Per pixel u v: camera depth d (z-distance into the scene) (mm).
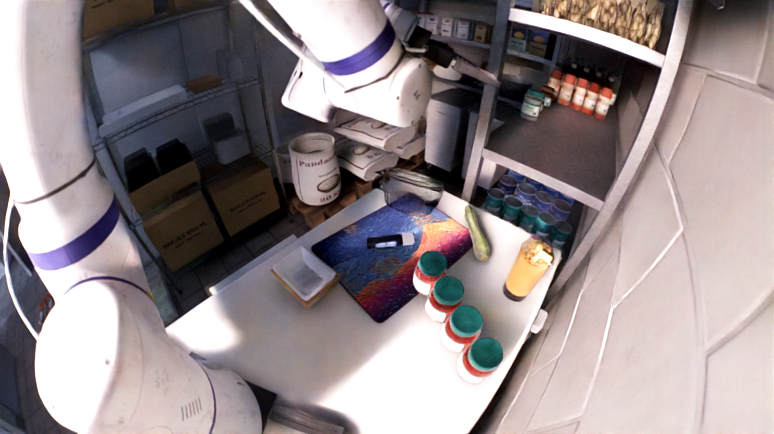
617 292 379
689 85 323
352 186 2253
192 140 1410
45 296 774
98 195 183
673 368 138
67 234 132
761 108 108
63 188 128
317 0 199
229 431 219
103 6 447
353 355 431
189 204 1183
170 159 1107
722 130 191
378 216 725
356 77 299
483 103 715
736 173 149
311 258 547
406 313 509
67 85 111
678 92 382
